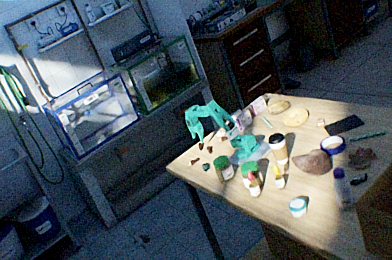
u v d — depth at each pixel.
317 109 1.853
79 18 3.579
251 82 3.974
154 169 3.953
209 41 3.802
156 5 3.805
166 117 4.229
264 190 1.493
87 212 3.867
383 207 1.097
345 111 1.737
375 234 1.016
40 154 3.617
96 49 3.742
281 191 1.447
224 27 3.797
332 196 1.316
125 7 3.688
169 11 3.660
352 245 1.115
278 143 1.541
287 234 1.283
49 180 3.692
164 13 3.754
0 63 3.343
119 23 3.820
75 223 3.778
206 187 1.673
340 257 1.099
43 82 3.541
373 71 3.950
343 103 1.803
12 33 3.357
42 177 3.655
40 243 3.316
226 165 1.643
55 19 3.517
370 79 3.836
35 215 3.161
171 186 3.637
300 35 4.842
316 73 4.464
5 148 3.445
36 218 3.181
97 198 3.358
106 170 3.967
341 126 1.634
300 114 1.796
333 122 1.689
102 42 3.762
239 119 1.966
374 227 1.006
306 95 4.101
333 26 4.461
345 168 1.411
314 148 1.594
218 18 3.918
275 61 4.101
